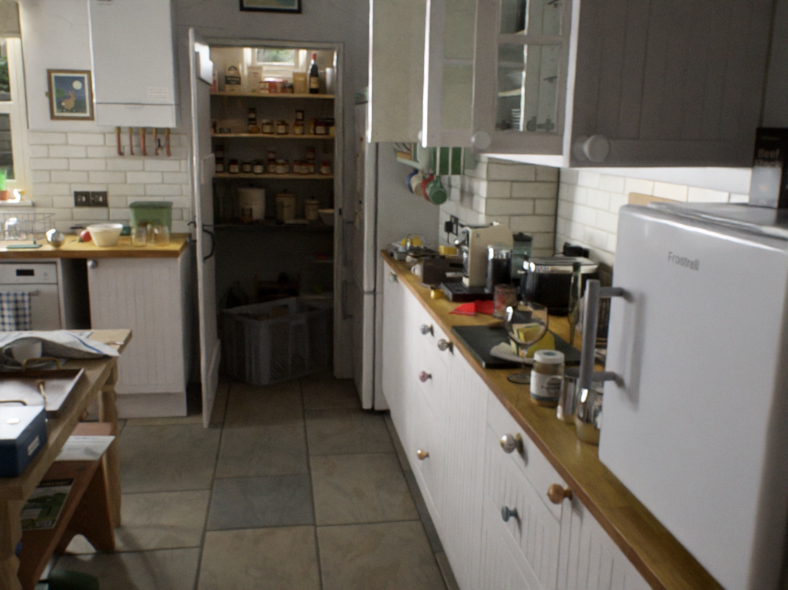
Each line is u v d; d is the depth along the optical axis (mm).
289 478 3377
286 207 5916
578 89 1170
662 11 1205
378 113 2795
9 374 2301
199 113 3652
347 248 4555
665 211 1187
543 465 1604
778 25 1296
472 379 2182
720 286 1008
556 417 1681
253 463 3518
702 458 1057
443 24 2271
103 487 2731
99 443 2599
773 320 902
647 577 1114
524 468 1729
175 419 4020
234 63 5726
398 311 3492
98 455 2505
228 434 3839
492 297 2765
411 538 2905
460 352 2233
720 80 1280
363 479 3381
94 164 4228
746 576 961
